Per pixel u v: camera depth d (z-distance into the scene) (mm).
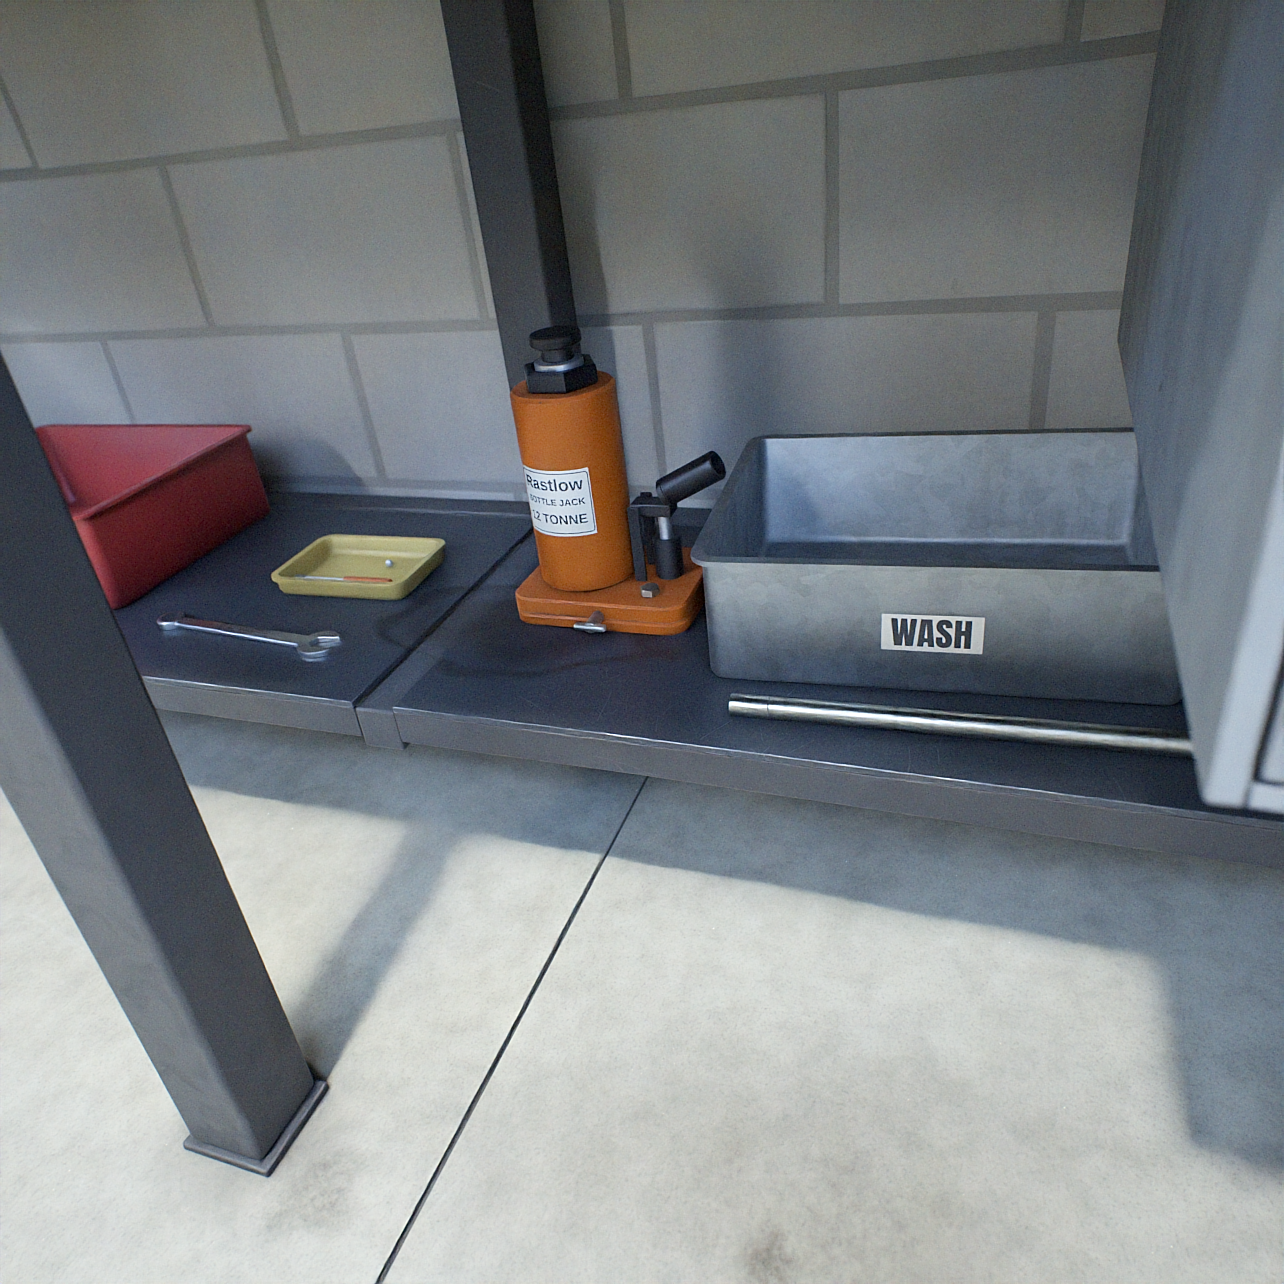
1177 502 421
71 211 1249
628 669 810
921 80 861
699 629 854
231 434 1185
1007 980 752
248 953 652
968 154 876
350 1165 684
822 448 923
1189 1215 596
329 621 950
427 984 814
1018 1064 691
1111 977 744
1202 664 340
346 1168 682
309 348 1227
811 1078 700
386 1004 801
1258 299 304
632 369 1091
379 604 970
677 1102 696
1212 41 449
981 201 891
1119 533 887
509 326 1009
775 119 915
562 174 1009
